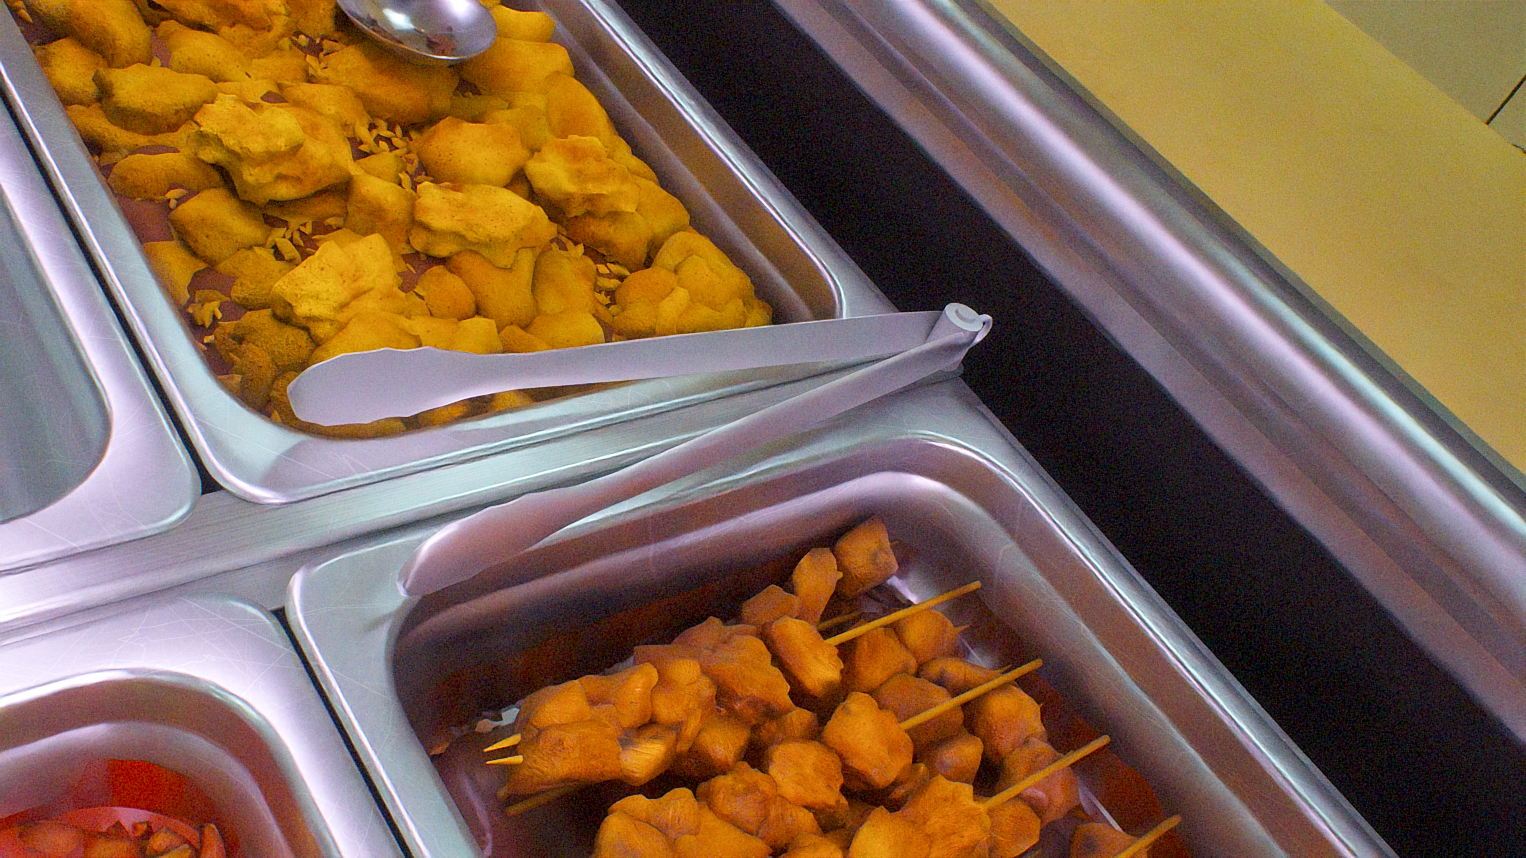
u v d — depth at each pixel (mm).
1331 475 462
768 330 459
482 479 389
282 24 519
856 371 491
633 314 500
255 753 321
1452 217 596
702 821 364
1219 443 482
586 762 359
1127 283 506
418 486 379
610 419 432
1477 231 595
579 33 627
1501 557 424
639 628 444
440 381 398
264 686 323
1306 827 424
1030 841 426
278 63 517
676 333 495
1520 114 1603
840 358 490
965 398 514
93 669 311
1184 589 507
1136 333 499
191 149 458
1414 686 448
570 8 628
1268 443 469
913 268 576
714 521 441
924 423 489
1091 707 471
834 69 589
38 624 316
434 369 393
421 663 381
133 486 350
